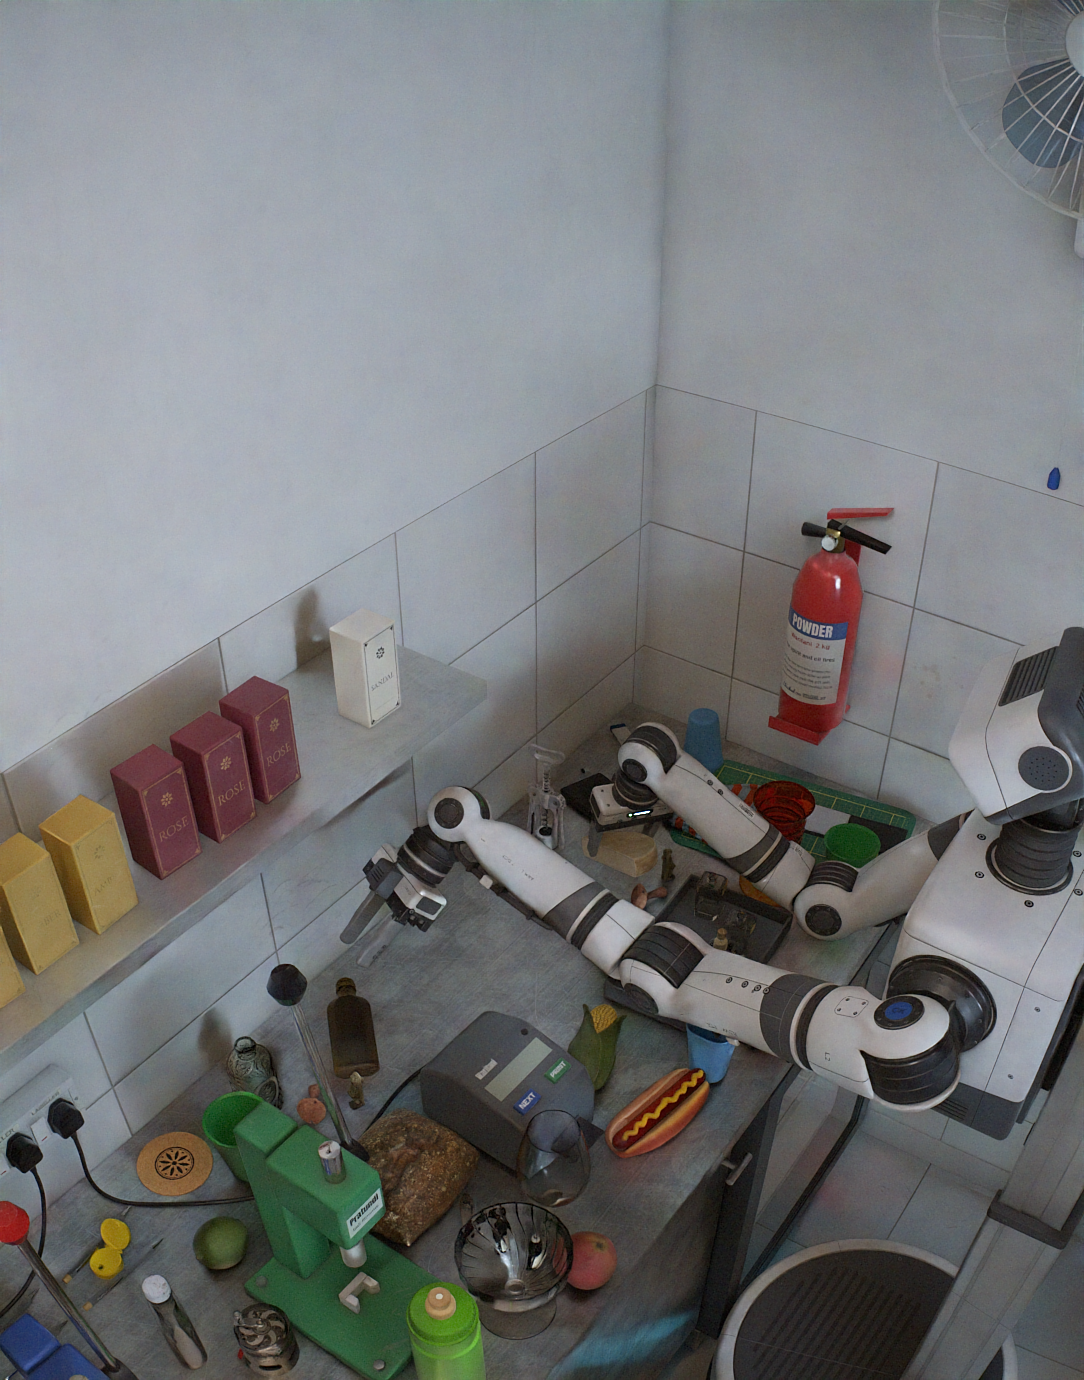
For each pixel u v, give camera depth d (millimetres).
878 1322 1955
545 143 1544
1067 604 1768
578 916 1433
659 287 1907
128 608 1255
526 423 1740
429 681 1490
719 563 2108
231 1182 1480
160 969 1483
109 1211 1431
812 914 1613
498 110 1444
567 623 2033
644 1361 1847
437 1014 1718
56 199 1000
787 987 1262
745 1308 1990
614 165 1688
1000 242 1563
